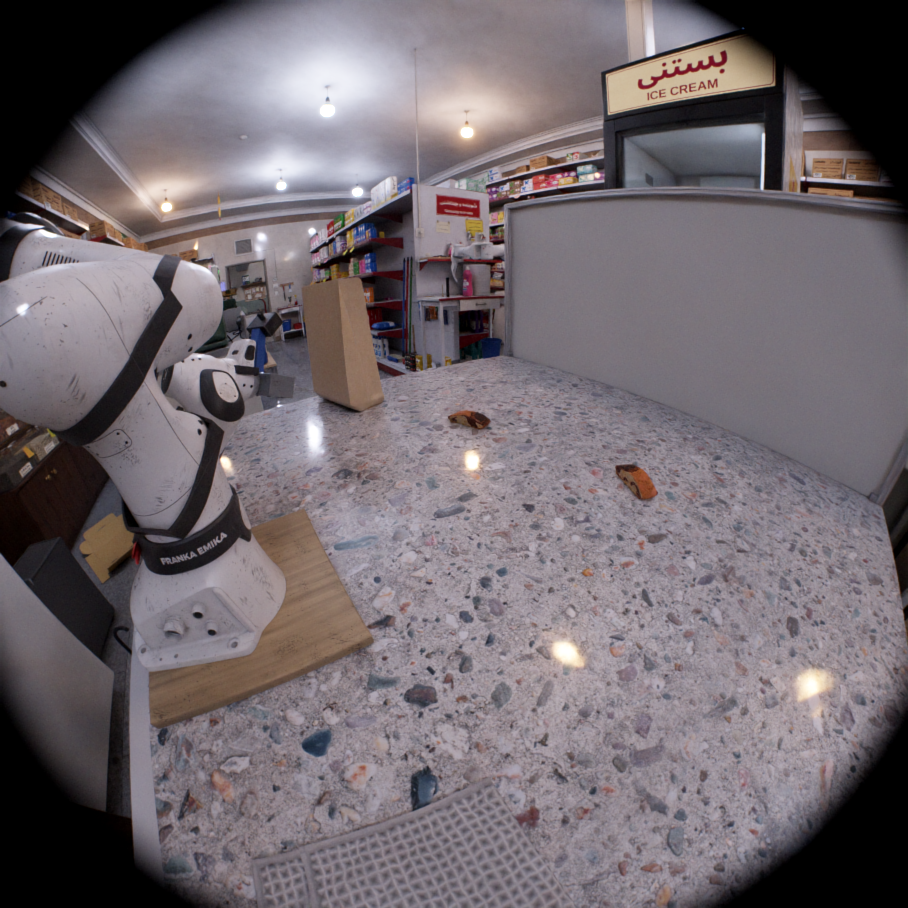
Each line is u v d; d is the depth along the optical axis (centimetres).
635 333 94.8
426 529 50.0
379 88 221.2
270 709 25.4
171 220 432.6
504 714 26.3
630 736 22.6
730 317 68.1
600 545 45.4
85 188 194.3
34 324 9.1
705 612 33.1
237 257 602.7
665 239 74.0
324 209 660.4
